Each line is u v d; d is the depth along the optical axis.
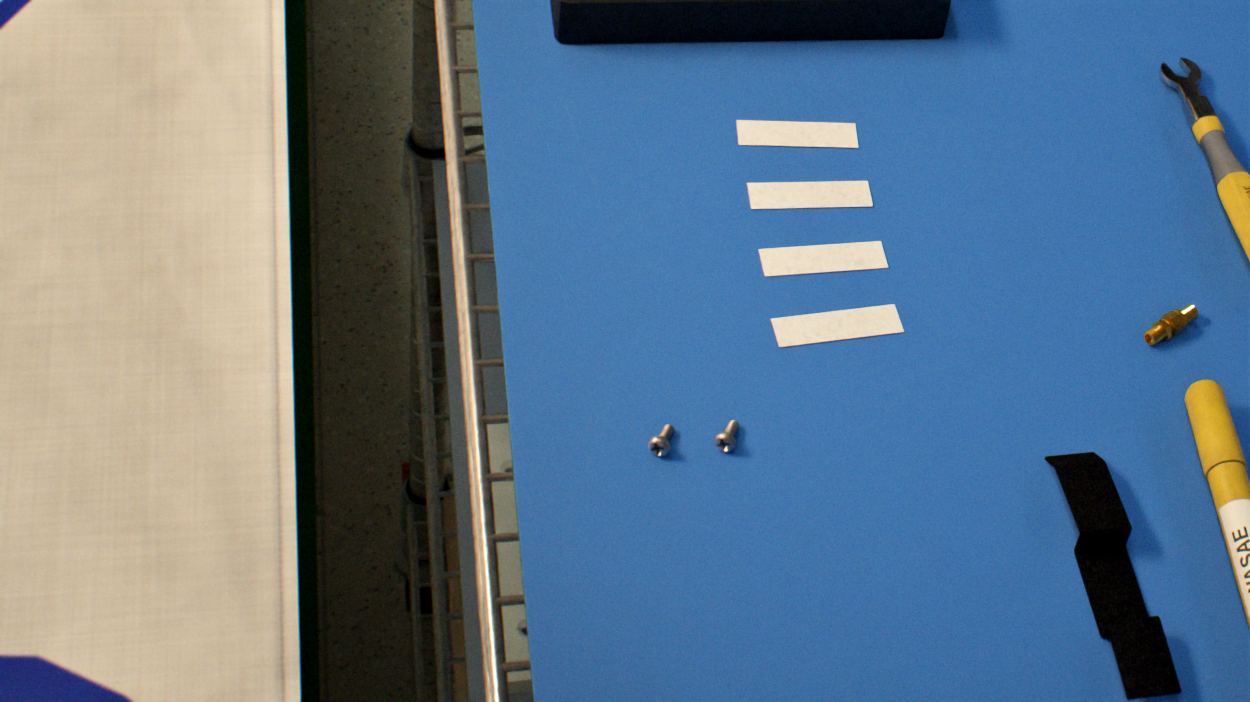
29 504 0.885
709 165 0.944
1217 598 0.844
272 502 0.906
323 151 2.104
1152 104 1.019
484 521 0.811
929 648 0.807
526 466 0.827
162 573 0.876
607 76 0.968
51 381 0.925
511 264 0.889
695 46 0.990
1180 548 0.856
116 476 0.901
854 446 0.860
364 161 2.105
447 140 0.966
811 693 0.786
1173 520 0.865
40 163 1.000
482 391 0.851
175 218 0.993
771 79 0.985
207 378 0.940
